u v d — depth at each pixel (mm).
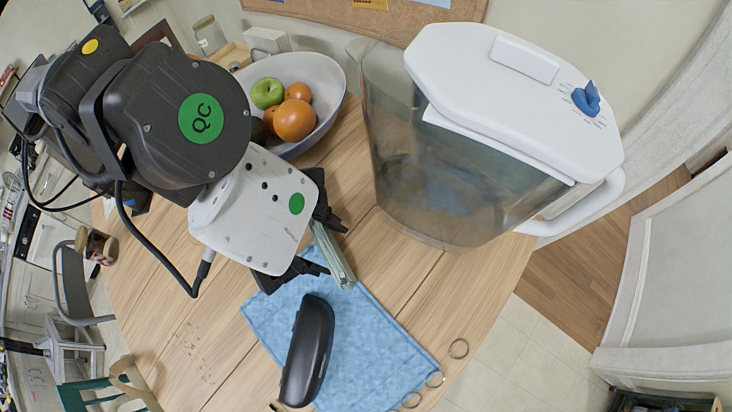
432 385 275
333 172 401
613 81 181
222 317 306
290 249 213
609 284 995
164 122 65
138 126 56
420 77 124
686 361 252
